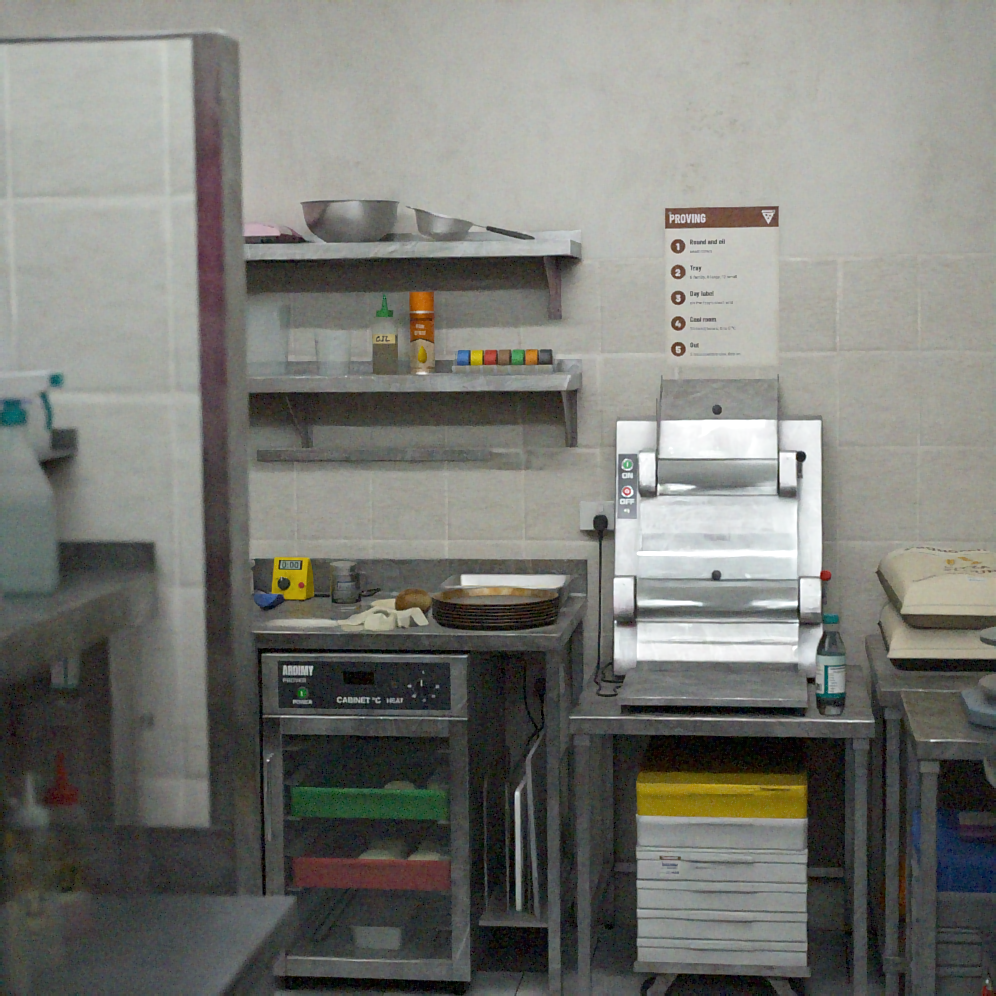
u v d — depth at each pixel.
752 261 5.475
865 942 4.813
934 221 5.411
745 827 4.879
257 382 5.393
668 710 4.909
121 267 2.661
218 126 2.627
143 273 2.658
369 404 5.645
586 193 5.524
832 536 5.509
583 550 5.600
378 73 5.570
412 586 5.650
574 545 5.602
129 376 2.672
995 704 4.316
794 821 4.861
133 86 2.640
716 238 5.483
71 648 2.352
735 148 5.463
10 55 2.658
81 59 2.646
